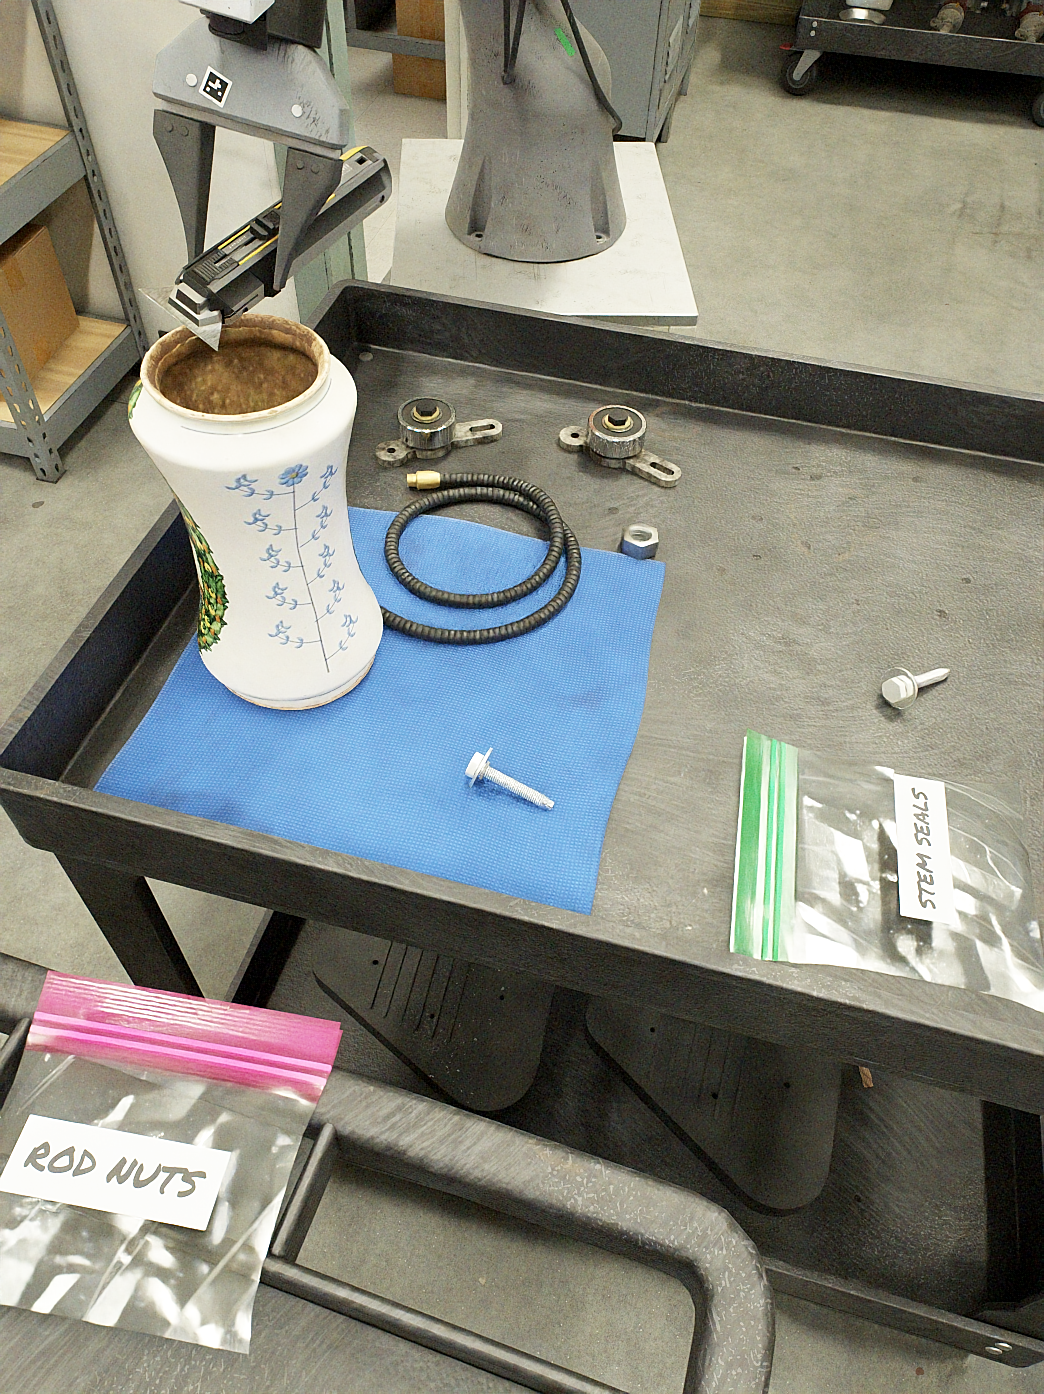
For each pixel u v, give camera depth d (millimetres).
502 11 1155
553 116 1215
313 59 546
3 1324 501
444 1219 1275
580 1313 1216
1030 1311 954
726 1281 494
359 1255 1248
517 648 833
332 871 629
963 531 942
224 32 497
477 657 825
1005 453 1009
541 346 1053
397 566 871
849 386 1000
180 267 2186
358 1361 495
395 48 3266
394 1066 1214
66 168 1971
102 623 756
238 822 719
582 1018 1257
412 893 622
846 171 3158
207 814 723
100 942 1493
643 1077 1180
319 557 696
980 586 897
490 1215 1279
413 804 735
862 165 3186
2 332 2042
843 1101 1204
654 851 718
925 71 3670
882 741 786
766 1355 477
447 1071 1178
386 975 1249
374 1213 1277
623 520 939
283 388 702
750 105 3450
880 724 796
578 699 801
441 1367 494
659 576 890
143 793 733
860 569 906
